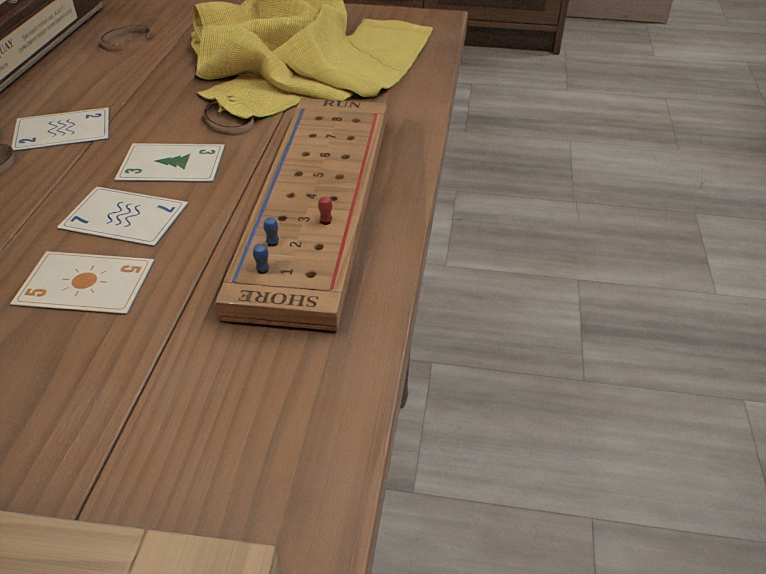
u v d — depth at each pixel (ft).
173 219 2.031
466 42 8.417
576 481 4.215
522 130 7.073
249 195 2.126
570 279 5.493
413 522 4.022
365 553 1.319
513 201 6.219
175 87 2.608
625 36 8.653
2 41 2.530
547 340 5.031
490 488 4.179
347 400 1.574
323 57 2.562
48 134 2.358
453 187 6.368
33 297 1.798
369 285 1.844
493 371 4.824
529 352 4.949
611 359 4.905
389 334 1.719
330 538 1.340
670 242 5.820
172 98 2.549
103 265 1.887
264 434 1.509
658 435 4.453
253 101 2.492
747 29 8.810
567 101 7.496
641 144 6.894
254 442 1.494
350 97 2.558
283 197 1.997
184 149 2.295
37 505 1.387
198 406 1.561
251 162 2.254
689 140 6.949
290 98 2.509
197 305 1.789
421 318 5.184
